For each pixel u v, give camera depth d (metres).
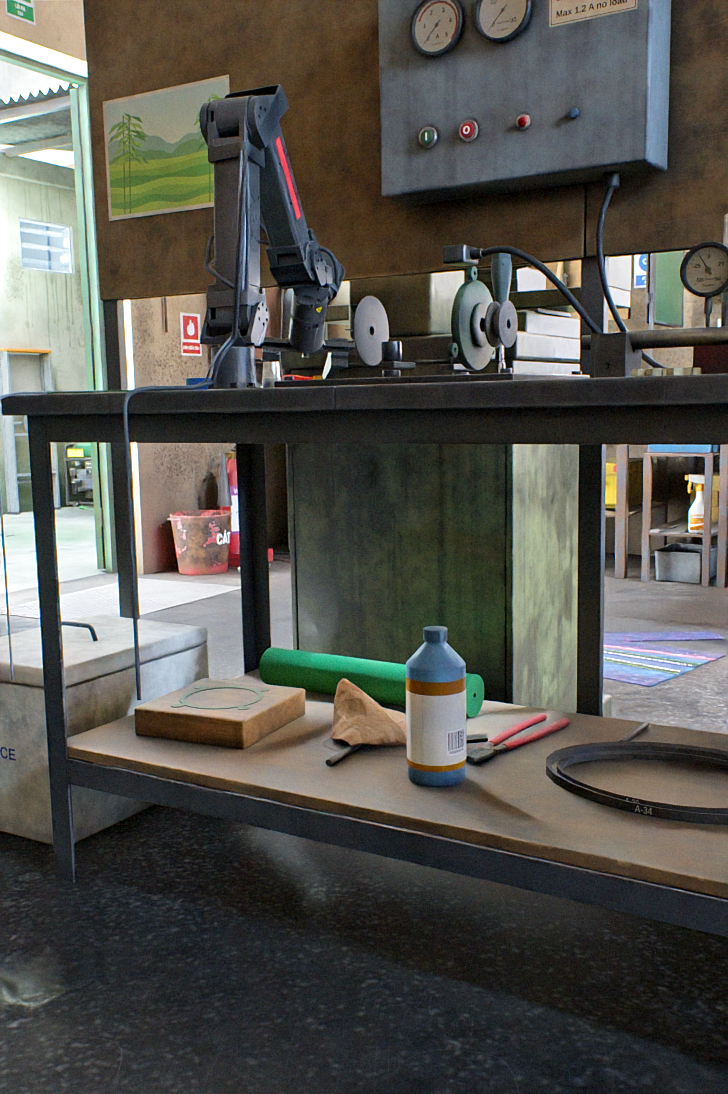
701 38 1.582
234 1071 1.201
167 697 1.752
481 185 1.690
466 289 1.455
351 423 1.311
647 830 1.291
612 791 1.421
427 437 1.259
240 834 1.858
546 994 1.342
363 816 1.384
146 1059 1.227
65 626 2.129
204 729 1.645
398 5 1.708
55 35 4.162
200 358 4.990
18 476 7.533
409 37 1.705
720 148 1.587
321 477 2.175
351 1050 1.235
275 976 1.396
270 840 1.830
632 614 3.668
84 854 1.789
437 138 1.703
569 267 5.032
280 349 1.811
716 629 3.408
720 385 1.052
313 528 2.202
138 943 1.490
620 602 3.886
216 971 1.412
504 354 1.926
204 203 2.082
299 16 1.922
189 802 1.532
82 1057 1.233
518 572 2.006
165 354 4.786
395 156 1.745
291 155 1.968
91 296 4.657
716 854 1.221
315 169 1.946
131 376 4.629
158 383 4.758
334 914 1.561
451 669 1.426
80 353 8.102
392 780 1.477
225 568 4.772
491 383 1.176
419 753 1.445
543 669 2.142
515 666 2.019
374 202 1.893
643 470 4.239
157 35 2.088
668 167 1.629
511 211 1.765
